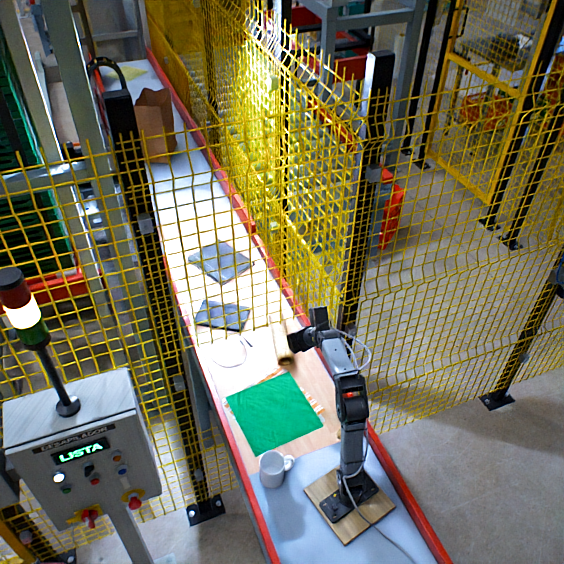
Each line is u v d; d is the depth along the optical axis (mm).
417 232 4188
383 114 1413
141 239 1394
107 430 1344
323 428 1855
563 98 3297
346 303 1904
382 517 1628
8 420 1326
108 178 1962
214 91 3030
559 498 2626
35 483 1375
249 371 2034
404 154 5062
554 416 2968
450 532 2504
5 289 1025
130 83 3995
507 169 3898
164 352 1711
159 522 2533
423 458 2780
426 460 2771
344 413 1433
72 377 3151
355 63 4140
